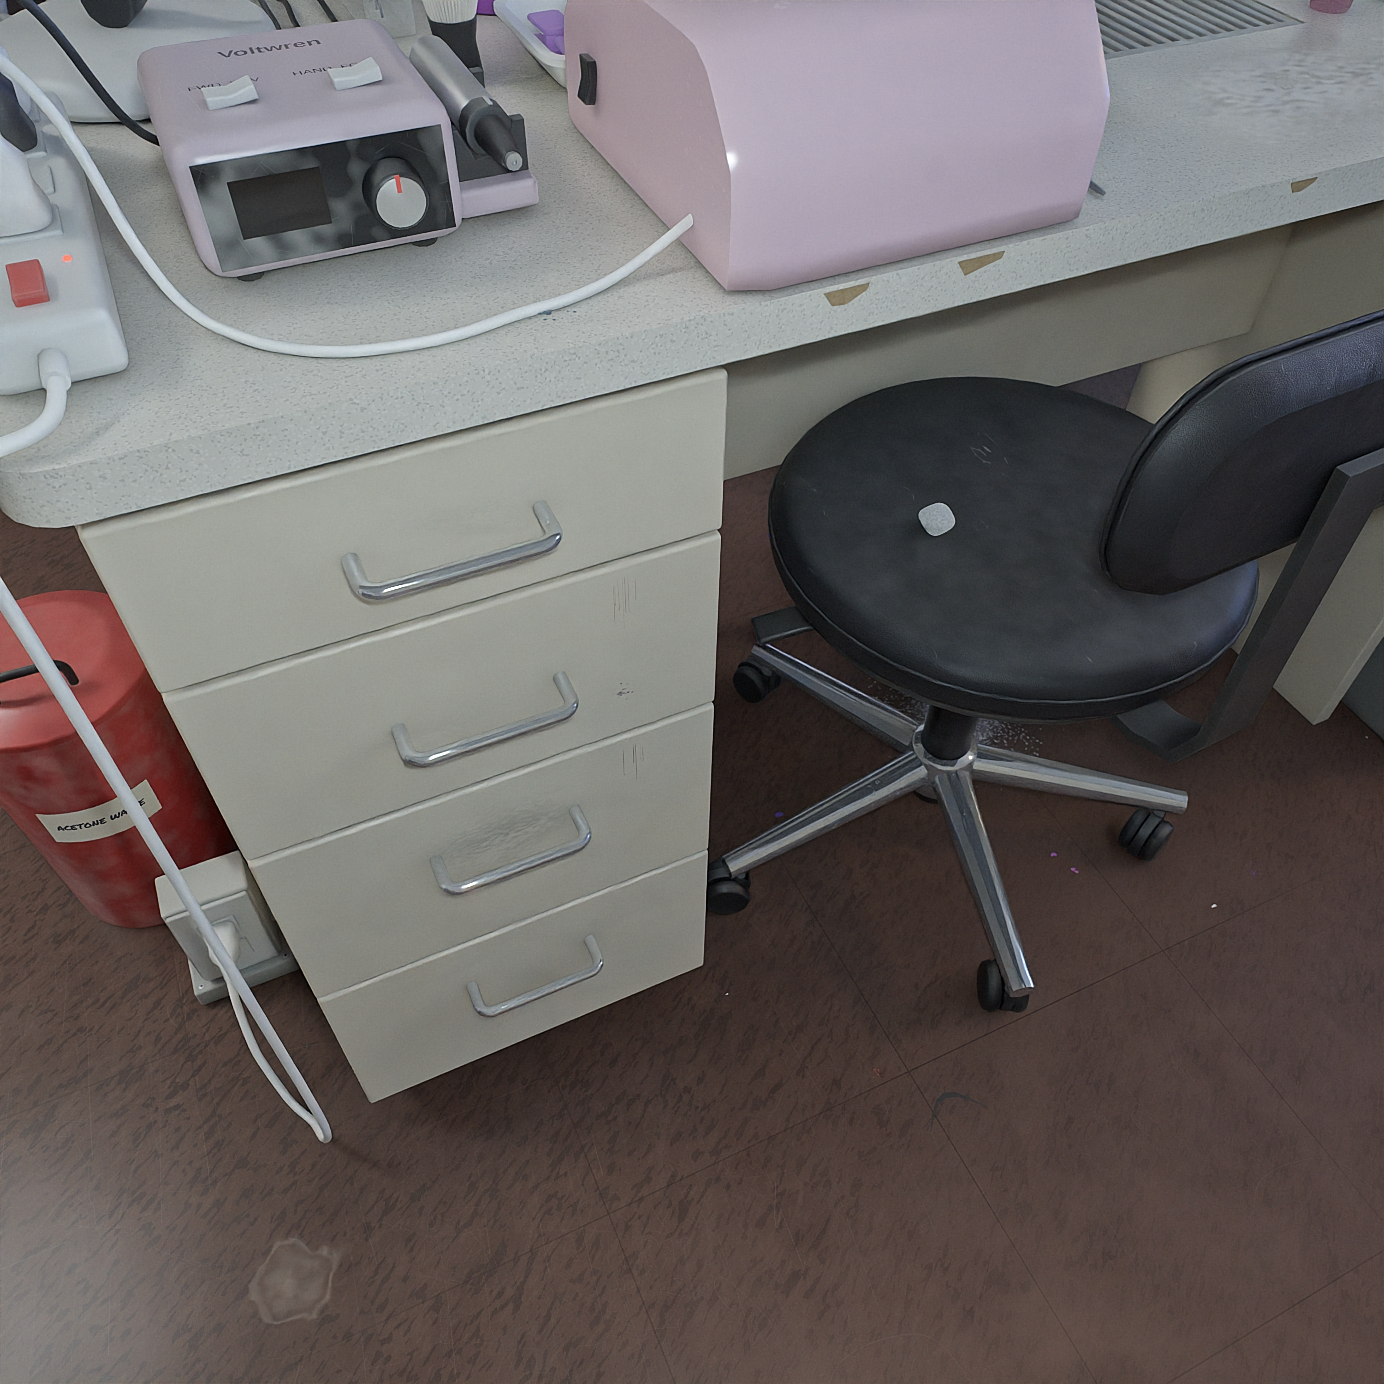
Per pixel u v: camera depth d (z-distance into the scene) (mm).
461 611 623
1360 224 1113
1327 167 639
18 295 458
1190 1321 935
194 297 529
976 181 541
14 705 932
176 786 1068
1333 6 814
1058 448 977
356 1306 933
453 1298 938
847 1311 936
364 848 727
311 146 496
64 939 1149
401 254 558
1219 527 624
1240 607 870
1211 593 869
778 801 1277
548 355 504
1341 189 653
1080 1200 997
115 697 955
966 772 1163
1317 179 639
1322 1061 1084
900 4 507
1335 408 595
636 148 581
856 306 560
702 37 488
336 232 526
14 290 461
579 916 902
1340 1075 1076
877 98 503
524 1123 1034
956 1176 1009
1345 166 641
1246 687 767
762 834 1140
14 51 660
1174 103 695
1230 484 597
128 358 484
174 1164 1005
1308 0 822
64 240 498
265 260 521
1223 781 1305
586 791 788
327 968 803
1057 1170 1013
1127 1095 1060
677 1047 1084
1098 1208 993
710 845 1236
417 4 788
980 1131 1035
